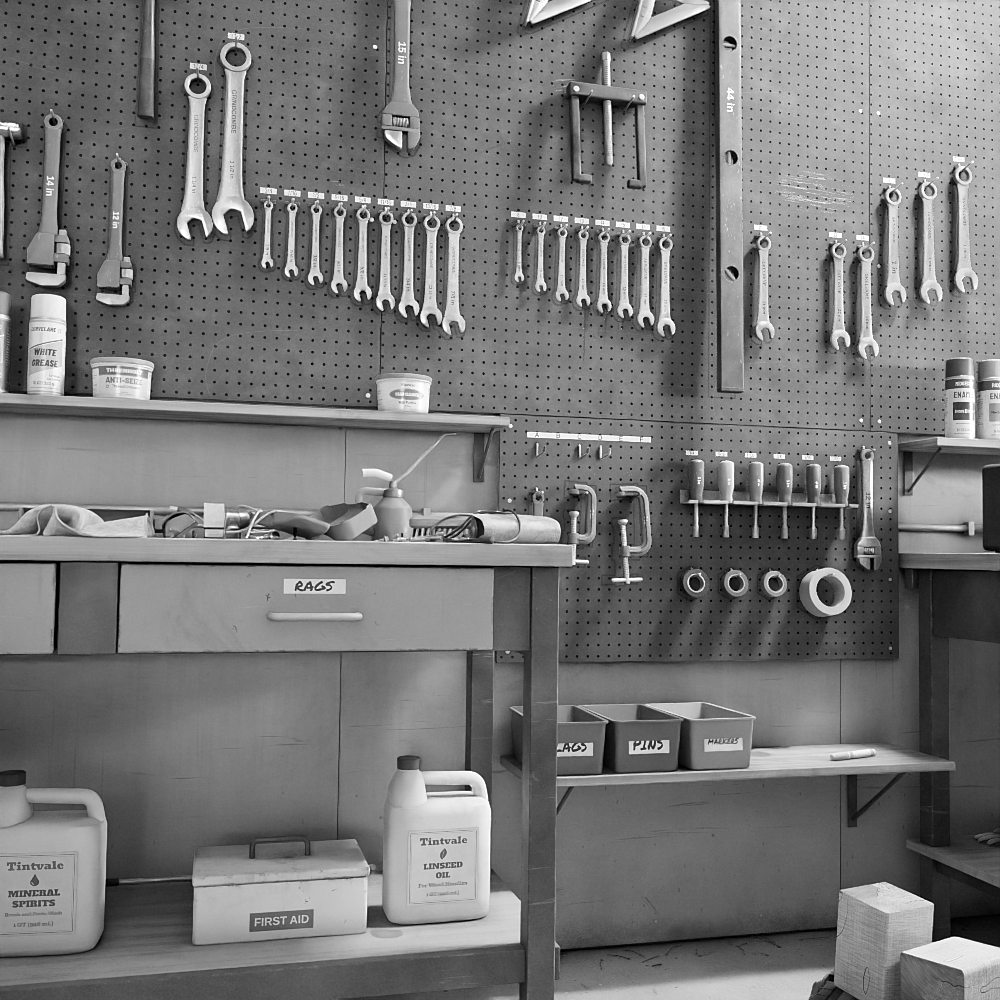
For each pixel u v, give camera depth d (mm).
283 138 2373
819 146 2708
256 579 1768
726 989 2289
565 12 2552
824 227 2701
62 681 2234
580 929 2489
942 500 2781
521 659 2456
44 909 1820
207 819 2294
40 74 2252
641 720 2278
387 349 2410
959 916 2739
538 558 1878
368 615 1811
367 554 1804
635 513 2541
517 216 2499
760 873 2608
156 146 2304
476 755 2330
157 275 2293
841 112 2728
